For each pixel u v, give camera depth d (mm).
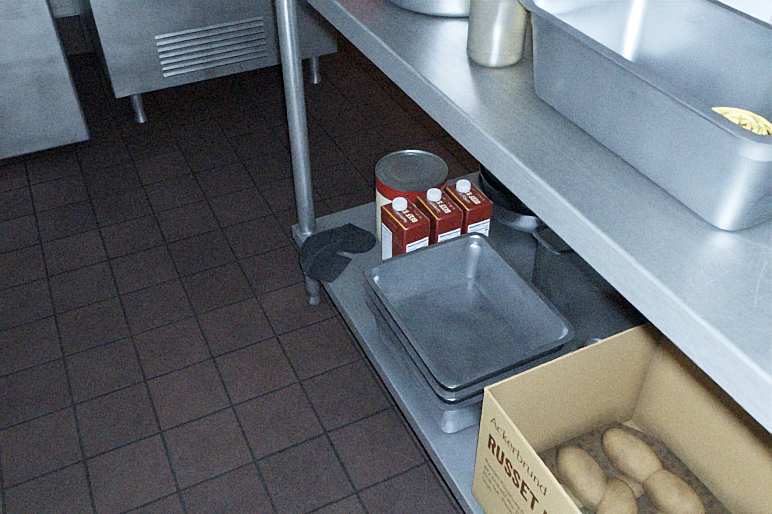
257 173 2314
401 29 908
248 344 1754
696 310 527
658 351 1164
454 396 1168
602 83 657
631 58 809
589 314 1341
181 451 1524
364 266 1611
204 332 1785
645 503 1125
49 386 1659
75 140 2372
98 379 1674
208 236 2072
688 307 530
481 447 1087
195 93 2724
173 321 1815
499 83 796
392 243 1479
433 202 1476
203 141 2464
